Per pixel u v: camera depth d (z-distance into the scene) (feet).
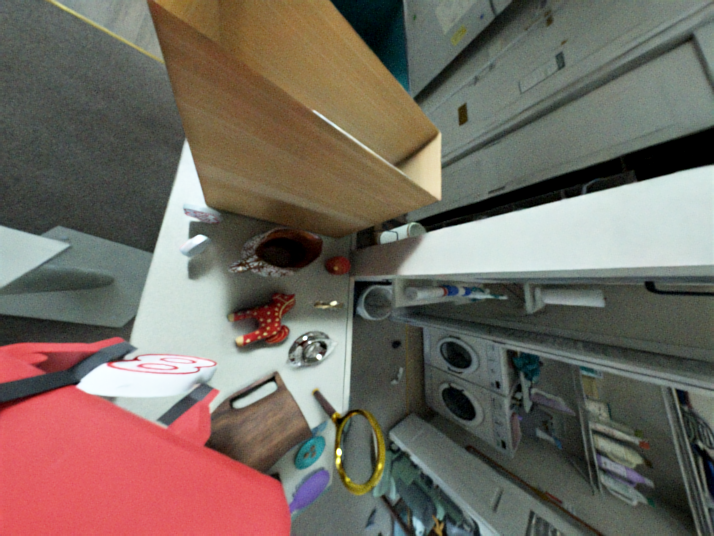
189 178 1.087
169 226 1.006
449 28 5.402
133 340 0.878
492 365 5.304
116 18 2.948
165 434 0.227
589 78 3.869
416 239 1.181
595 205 0.605
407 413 6.168
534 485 4.502
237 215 1.222
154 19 0.320
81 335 2.384
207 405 0.323
